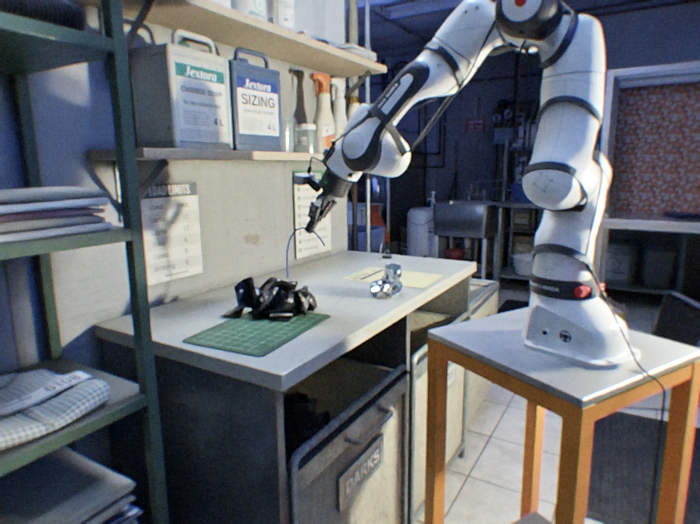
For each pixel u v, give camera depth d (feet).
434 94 3.247
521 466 6.497
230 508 3.359
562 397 2.573
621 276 13.815
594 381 2.669
